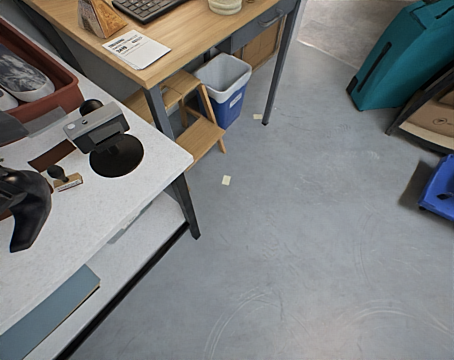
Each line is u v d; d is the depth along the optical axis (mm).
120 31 654
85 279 894
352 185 1473
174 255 1241
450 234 1349
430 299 1192
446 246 1316
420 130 1574
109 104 477
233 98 1427
